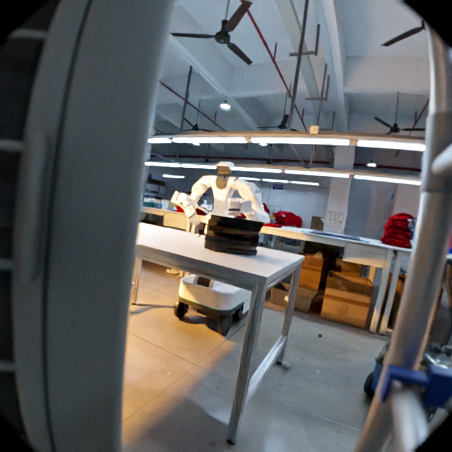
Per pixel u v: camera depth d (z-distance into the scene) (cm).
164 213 363.1
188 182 1415.5
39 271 20.4
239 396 100.3
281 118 916.4
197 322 220.8
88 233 21.6
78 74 19.6
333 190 819.1
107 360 23.5
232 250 135.1
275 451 99.6
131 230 23.2
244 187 194.7
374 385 138.5
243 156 1264.4
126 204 22.5
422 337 28.0
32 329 20.7
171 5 22.0
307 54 353.8
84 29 19.2
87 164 20.9
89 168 21.0
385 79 482.4
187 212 201.4
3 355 22.2
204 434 105.1
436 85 27.3
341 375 165.1
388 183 976.9
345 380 159.3
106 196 21.8
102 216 21.9
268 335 215.0
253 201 195.8
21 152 19.3
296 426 115.8
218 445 100.0
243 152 1264.3
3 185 20.9
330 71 469.2
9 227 21.2
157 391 128.7
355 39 453.8
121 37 20.4
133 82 21.4
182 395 128.8
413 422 19.1
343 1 363.6
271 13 430.0
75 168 20.6
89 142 20.7
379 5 346.6
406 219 293.1
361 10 372.9
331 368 173.1
